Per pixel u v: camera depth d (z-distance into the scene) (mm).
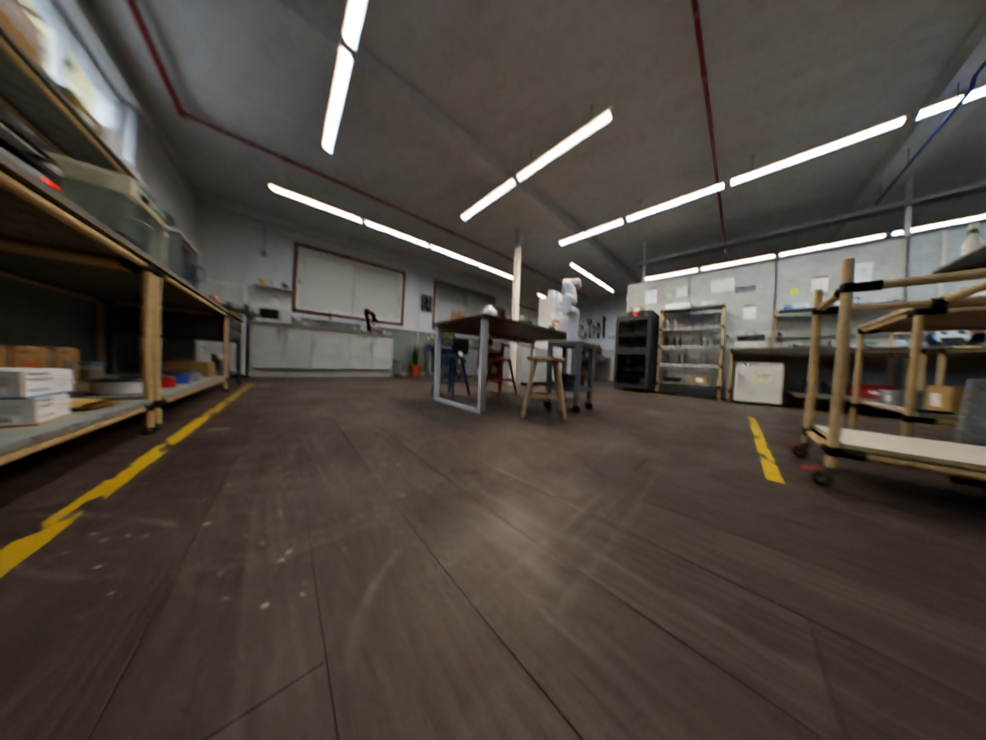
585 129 2086
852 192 2753
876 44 1474
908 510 608
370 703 230
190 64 1759
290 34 1496
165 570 353
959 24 1341
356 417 1460
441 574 399
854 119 1950
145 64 1747
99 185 995
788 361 3058
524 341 3089
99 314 1574
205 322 2013
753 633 309
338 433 1128
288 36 1506
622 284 6781
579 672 267
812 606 345
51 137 1163
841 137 2117
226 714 211
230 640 272
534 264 5794
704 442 1236
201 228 3305
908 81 1647
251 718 210
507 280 7039
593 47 1645
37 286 1220
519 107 2116
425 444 1064
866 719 222
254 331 3438
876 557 442
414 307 5801
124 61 1722
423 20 1532
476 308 7154
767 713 229
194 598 316
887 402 1352
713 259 4838
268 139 2458
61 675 222
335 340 4215
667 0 1382
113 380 963
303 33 1493
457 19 1525
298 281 4190
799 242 3933
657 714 230
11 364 864
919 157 2081
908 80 1641
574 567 426
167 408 1358
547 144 2497
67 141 1189
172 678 231
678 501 658
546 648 292
